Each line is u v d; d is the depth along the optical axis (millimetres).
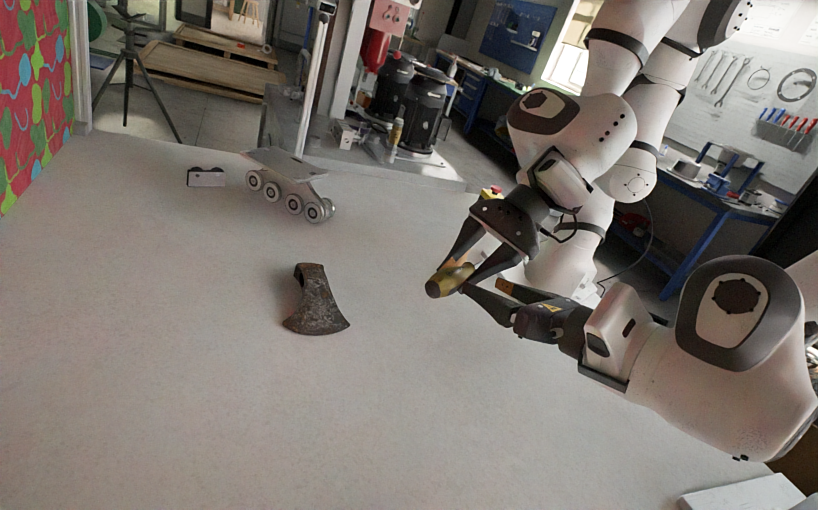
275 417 590
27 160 840
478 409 716
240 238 925
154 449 507
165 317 679
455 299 979
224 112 4064
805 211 3117
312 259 940
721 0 715
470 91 6506
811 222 3079
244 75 4930
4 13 702
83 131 1090
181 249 833
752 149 3591
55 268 696
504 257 592
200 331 677
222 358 646
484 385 769
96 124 3043
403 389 703
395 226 1202
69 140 1056
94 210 853
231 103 4354
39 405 509
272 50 6247
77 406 522
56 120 972
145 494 465
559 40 5968
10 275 657
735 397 379
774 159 3440
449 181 2095
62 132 1017
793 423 356
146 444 509
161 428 530
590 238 1032
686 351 411
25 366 544
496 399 749
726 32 743
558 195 582
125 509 448
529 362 865
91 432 501
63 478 454
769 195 3469
